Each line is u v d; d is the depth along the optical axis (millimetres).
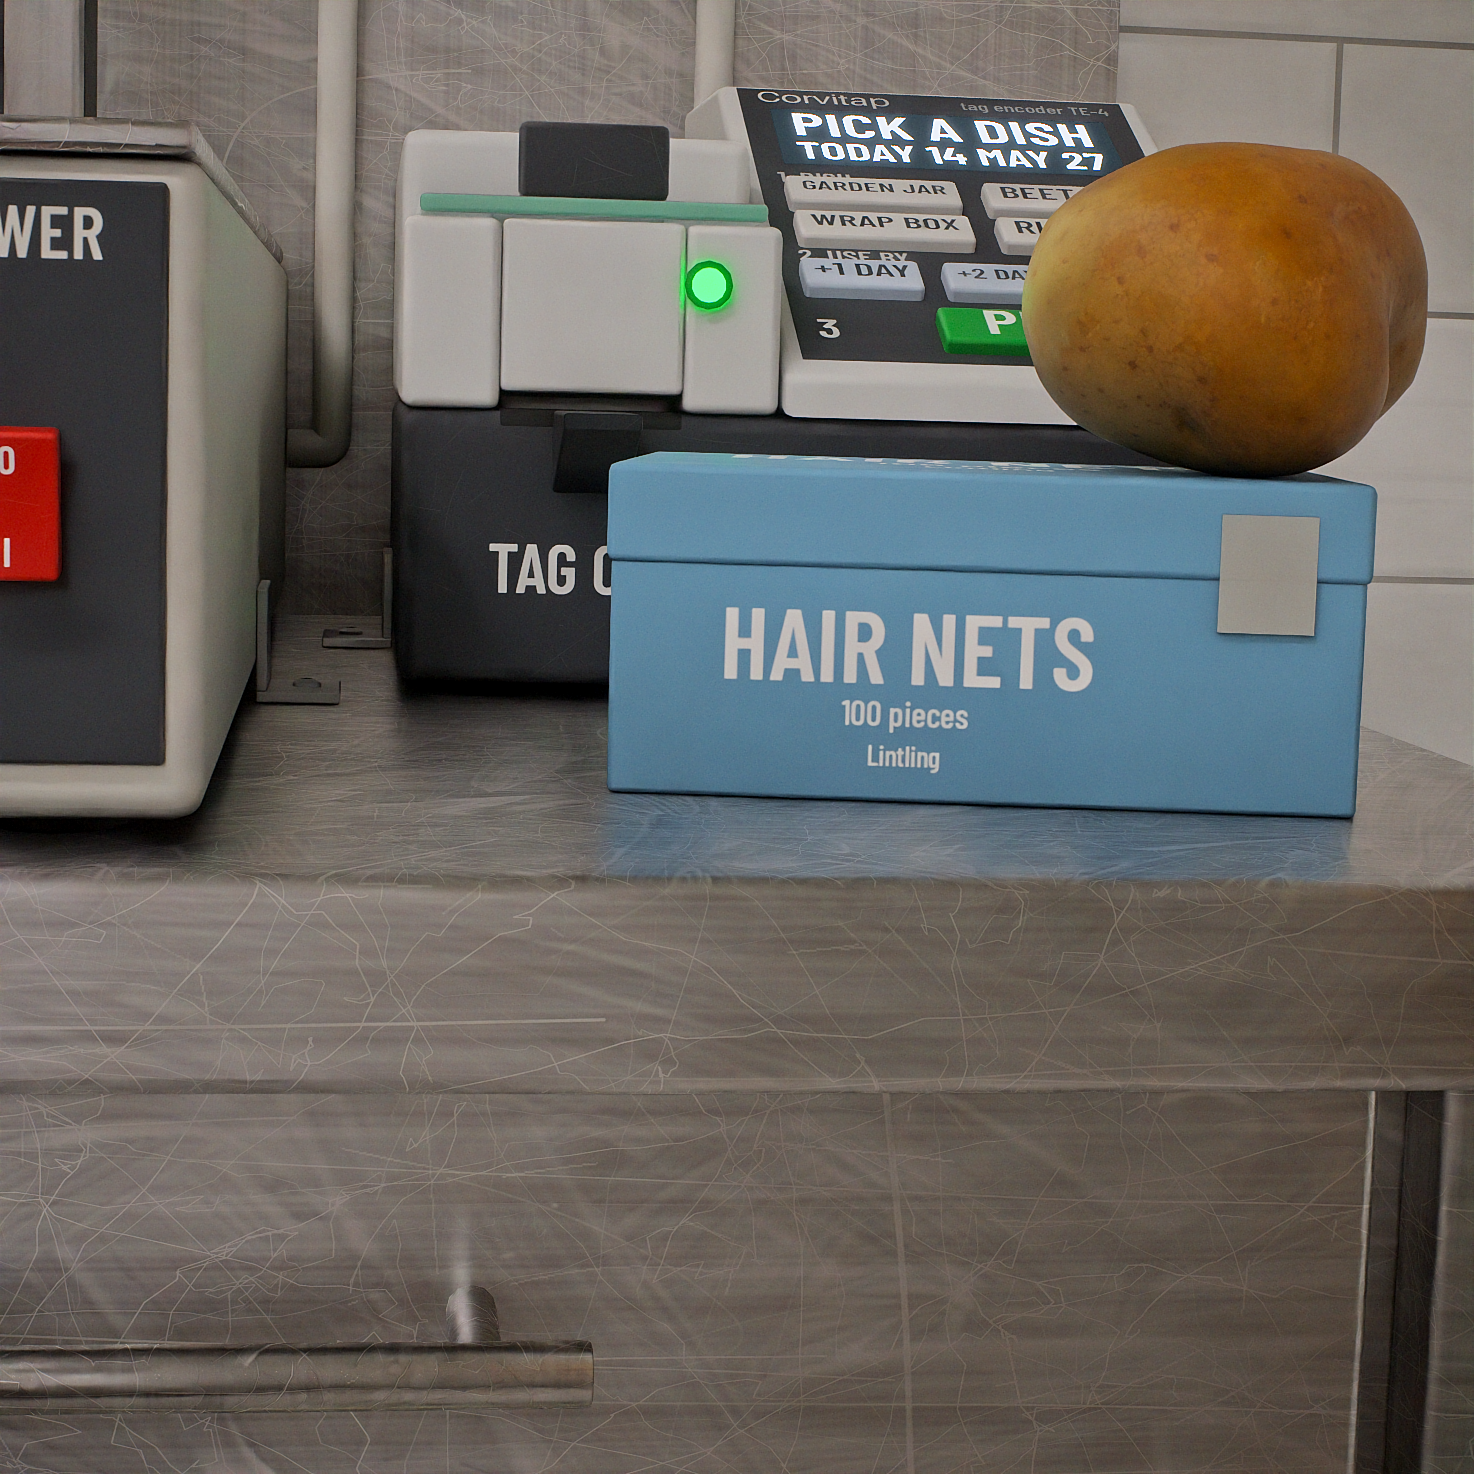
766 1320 563
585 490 777
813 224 850
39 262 505
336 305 1016
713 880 523
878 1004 527
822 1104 559
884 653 617
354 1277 552
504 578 779
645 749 622
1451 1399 584
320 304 1017
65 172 507
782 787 622
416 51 1038
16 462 501
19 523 504
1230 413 608
